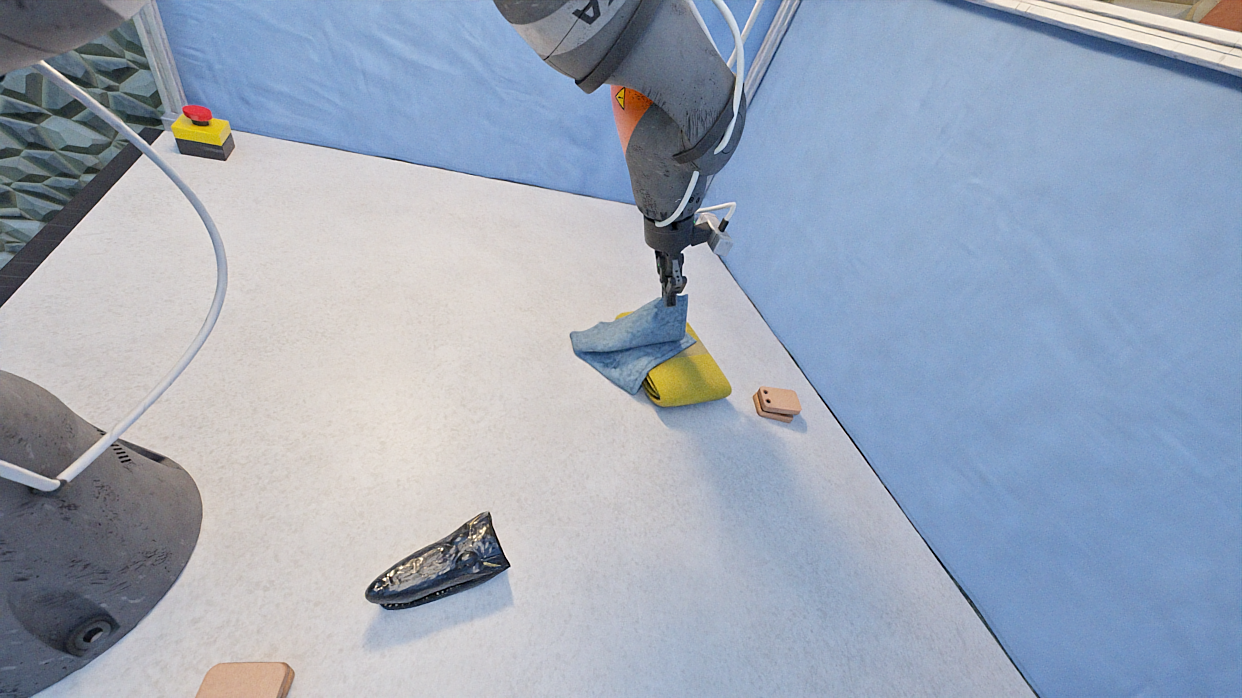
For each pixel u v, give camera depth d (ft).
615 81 1.306
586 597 1.702
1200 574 1.670
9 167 3.291
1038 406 2.106
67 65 2.992
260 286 2.203
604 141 3.941
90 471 1.099
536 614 1.602
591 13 1.111
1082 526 1.964
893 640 2.026
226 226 2.405
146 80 3.163
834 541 2.316
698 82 1.346
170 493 1.359
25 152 3.256
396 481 1.763
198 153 2.710
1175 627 1.716
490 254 3.059
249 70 2.847
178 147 2.658
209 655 1.249
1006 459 2.211
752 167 3.925
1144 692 1.788
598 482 2.078
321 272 2.407
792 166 3.519
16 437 0.891
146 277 2.020
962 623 2.228
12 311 1.717
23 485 0.929
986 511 2.285
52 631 1.105
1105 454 1.897
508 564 1.572
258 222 2.510
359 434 1.846
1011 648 2.181
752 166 3.925
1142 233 1.817
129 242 2.121
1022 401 2.162
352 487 1.691
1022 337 2.170
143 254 2.101
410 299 2.494
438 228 3.064
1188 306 1.705
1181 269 1.722
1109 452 1.886
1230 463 1.611
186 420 1.657
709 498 2.234
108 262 2.008
